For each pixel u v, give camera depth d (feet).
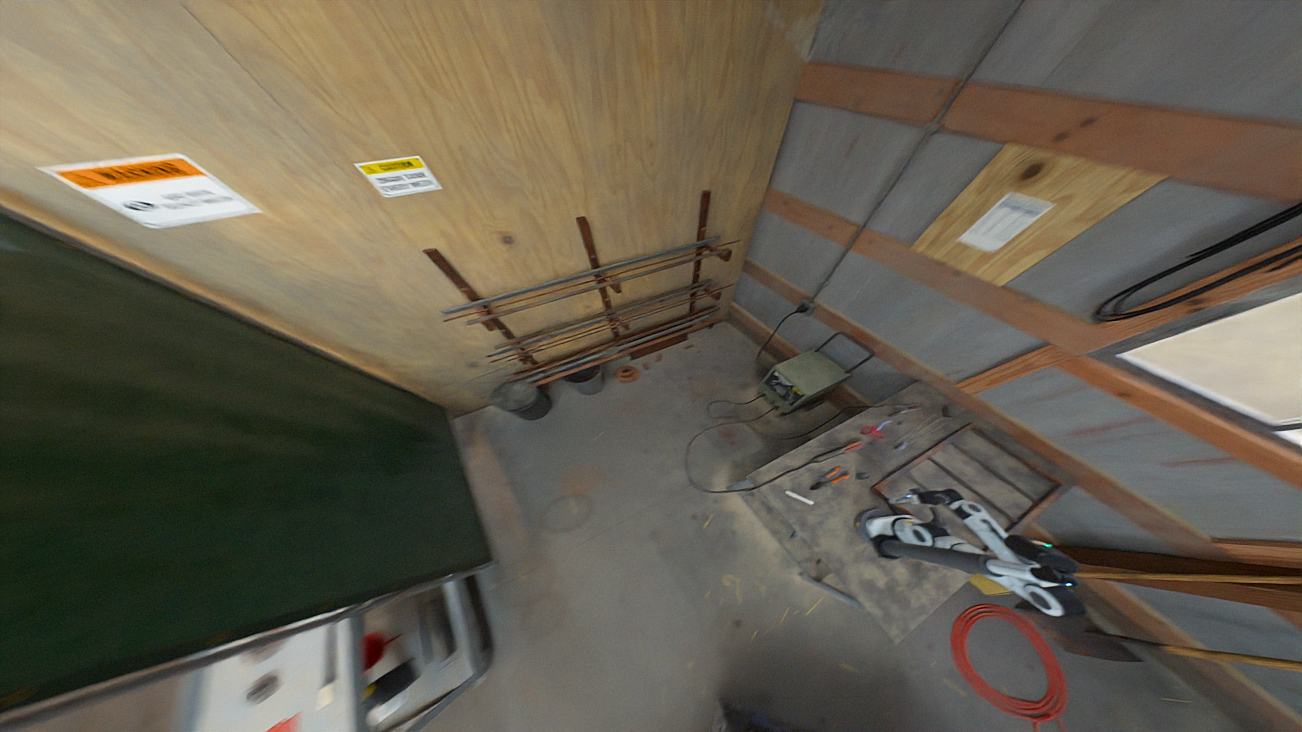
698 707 4.633
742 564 5.801
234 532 2.363
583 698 4.692
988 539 2.512
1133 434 3.770
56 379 2.026
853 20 3.720
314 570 2.668
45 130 2.223
